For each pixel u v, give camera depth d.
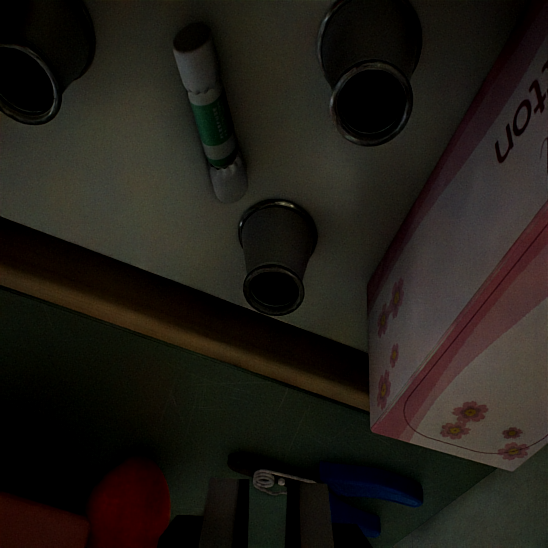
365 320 0.287
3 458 0.414
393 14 0.179
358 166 0.227
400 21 0.180
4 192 0.248
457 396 0.214
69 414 0.367
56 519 0.315
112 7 0.191
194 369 0.325
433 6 0.184
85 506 0.364
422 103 0.207
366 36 0.175
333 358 0.337
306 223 0.243
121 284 0.304
